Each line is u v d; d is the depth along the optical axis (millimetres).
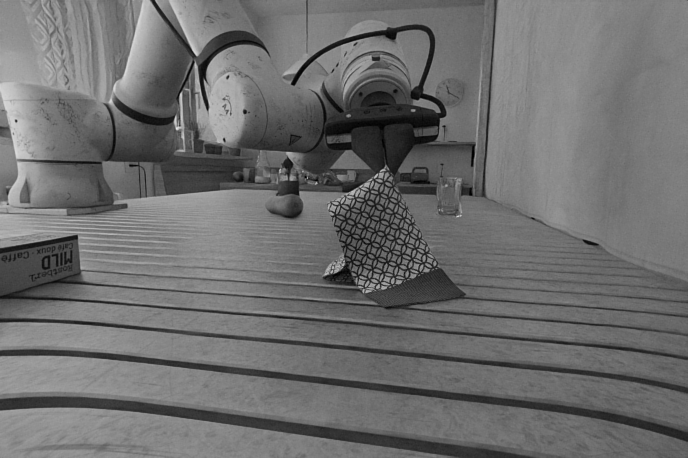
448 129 3798
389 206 397
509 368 238
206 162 3124
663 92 486
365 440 181
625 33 616
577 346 270
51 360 242
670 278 833
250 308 330
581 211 713
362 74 489
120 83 1006
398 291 371
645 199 502
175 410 198
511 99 1325
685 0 485
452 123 3784
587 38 720
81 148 959
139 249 557
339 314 319
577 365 243
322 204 1308
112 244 589
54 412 194
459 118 3767
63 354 258
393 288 376
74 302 340
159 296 358
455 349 262
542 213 968
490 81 1807
